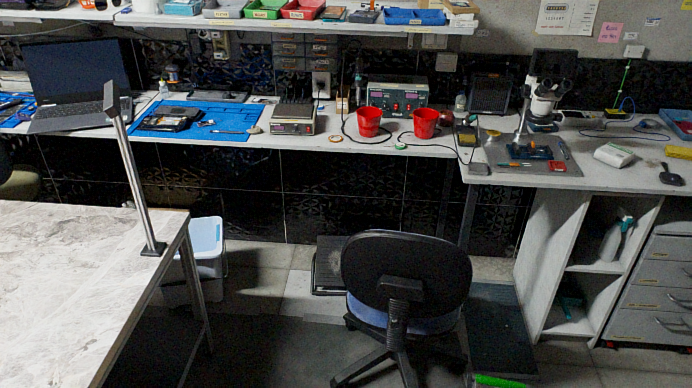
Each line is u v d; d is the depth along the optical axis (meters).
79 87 1.981
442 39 1.652
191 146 2.310
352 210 2.447
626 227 1.750
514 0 1.832
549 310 2.132
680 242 1.705
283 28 1.615
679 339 1.980
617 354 2.054
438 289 1.422
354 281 1.489
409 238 1.359
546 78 1.475
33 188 2.112
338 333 2.123
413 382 1.802
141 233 1.544
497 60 1.960
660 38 1.866
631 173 1.639
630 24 1.846
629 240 1.802
